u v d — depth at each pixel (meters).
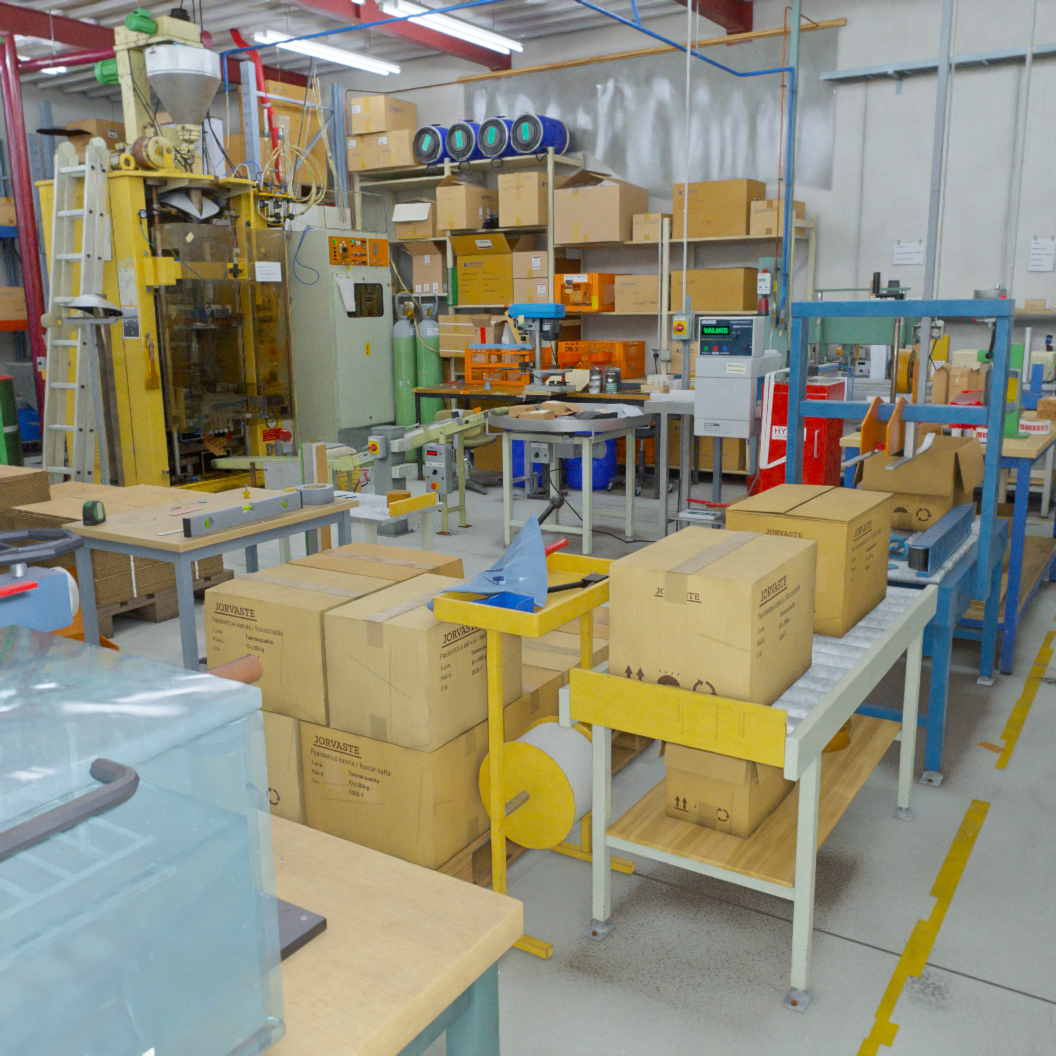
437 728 2.308
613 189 7.916
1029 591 4.239
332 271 8.517
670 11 7.959
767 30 7.668
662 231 7.936
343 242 8.571
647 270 8.578
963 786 3.035
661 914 2.425
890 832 2.780
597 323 8.916
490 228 8.620
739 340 5.190
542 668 2.832
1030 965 2.221
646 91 8.294
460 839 2.432
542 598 2.286
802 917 2.074
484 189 8.757
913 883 2.537
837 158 7.612
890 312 3.139
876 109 7.407
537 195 8.219
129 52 7.040
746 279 7.659
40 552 0.939
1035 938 2.314
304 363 8.813
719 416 5.291
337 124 9.206
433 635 2.260
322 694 2.438
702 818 2.291
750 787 2.215
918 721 3.066
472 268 8.846
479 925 0.857
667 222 7.829
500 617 2.120
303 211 8.105
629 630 2.030
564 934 2.353
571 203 8.127
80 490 5.316
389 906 0.886
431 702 2.279
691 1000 2.126
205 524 2.822
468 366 8.519
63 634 4.212
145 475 7.160
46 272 9.982
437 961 0.811
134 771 0.547
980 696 3.712
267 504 3.009
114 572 4.500
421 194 9.641
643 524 6.631
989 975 2.191
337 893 0.906
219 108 10.794
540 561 2.354
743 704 1.907
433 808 2.325
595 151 8.626
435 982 0.790
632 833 2.272
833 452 4.932
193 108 7.028
